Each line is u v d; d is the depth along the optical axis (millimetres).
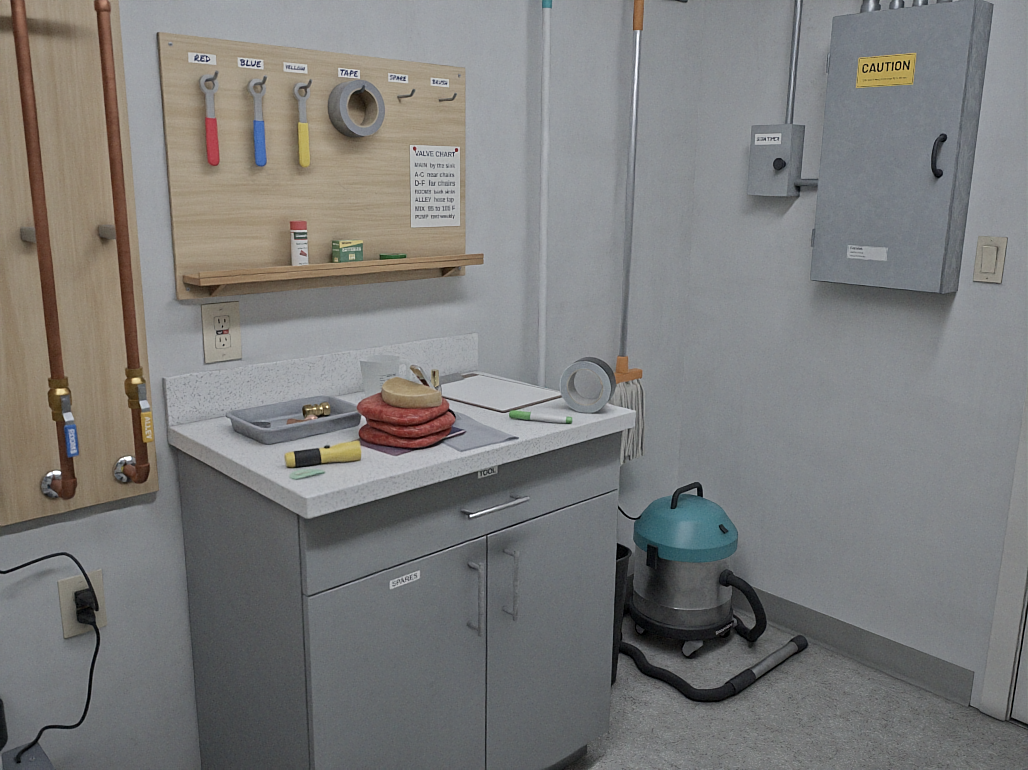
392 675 1645
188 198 1739
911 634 2554
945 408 2390
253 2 1774
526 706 1927
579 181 2501
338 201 1969
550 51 2252
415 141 2081
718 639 2792
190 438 1720
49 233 1576
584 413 1932
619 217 2644
